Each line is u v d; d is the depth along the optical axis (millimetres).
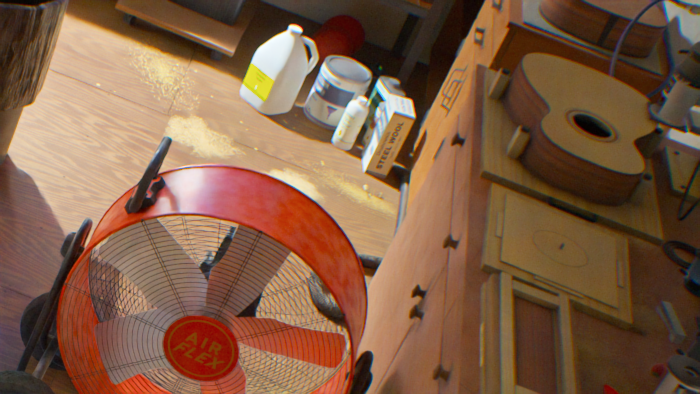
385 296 3725
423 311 3176
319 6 5757
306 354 3301
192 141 4792
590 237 3070
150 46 5222
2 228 4113
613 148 3226
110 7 5367
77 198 4339
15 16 3892
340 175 4903
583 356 2752
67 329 3290
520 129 3240
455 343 2710
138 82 4992
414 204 3834
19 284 3939
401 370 3174
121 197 3331
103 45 5124
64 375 3705
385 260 3941
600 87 3440
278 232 3047
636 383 2734
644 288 3021
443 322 2960
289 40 4966
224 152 4797
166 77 5078
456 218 3228
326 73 5053
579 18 4150
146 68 5086
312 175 4849
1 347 3717
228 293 3248
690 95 3327
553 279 2892
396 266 3738
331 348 3252
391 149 4907
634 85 4176
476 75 3593
